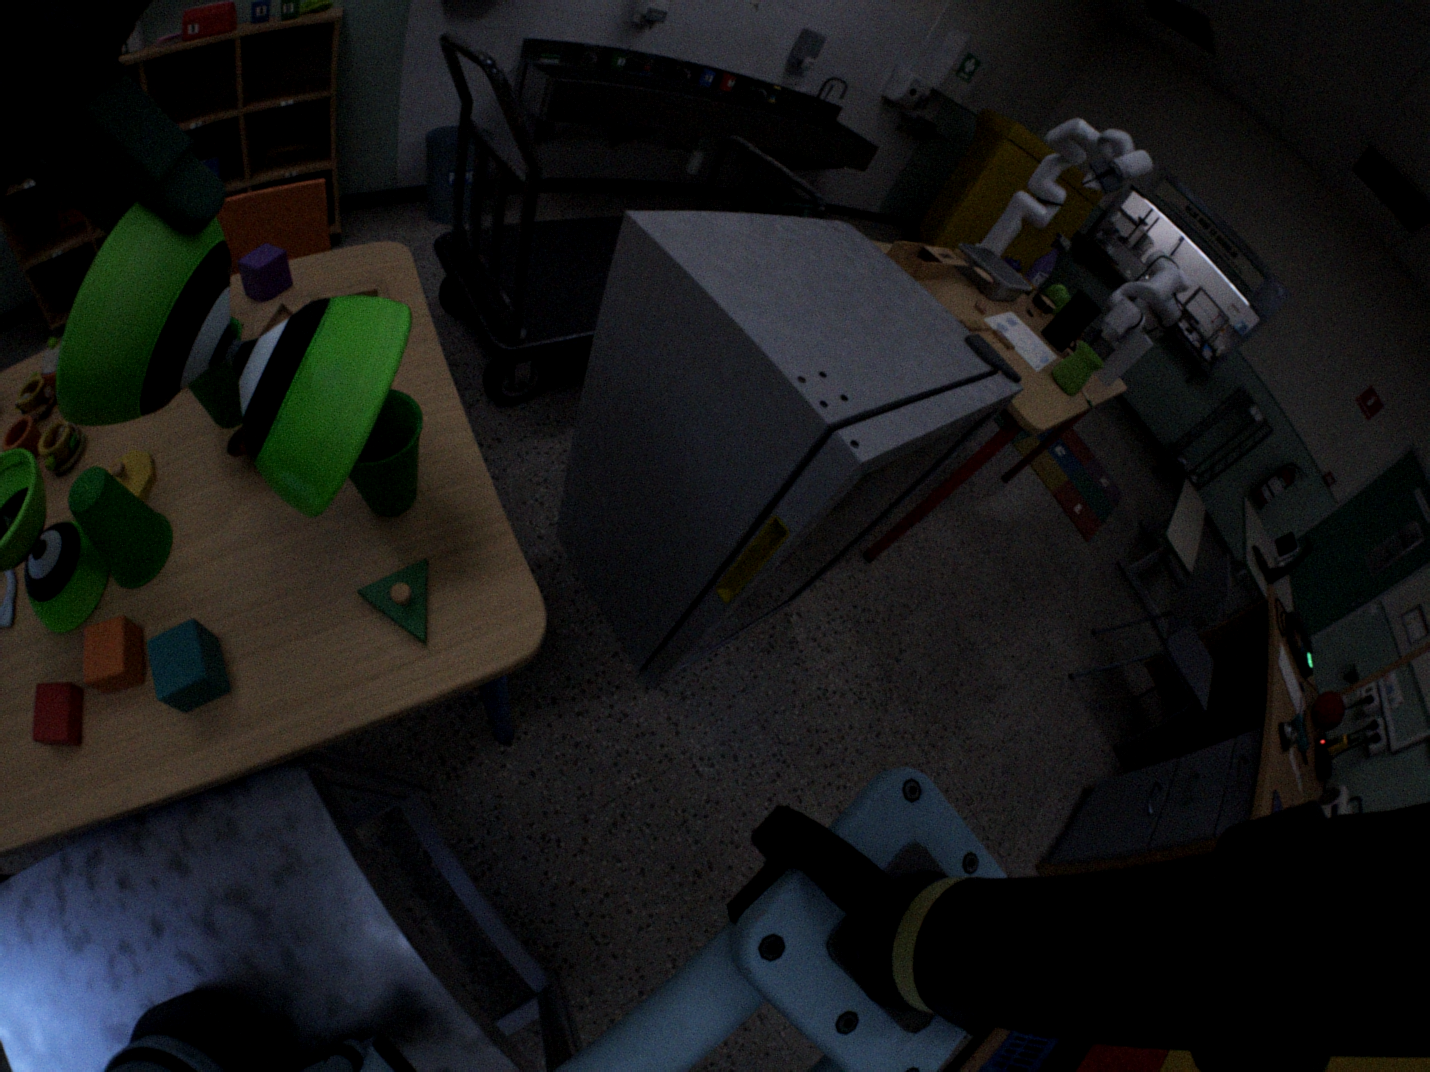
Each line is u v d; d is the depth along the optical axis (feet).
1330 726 2.883
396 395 1.237
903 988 0.214
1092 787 4.447
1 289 1.972
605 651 3.782
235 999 0.604
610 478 2.890
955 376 2.084
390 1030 0.766
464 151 3.556
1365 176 3.129
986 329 3.883
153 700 0.834
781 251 2.151
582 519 3.475
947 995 0.185
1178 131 7.579
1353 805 2.171
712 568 2.382
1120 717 5.385
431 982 0.896
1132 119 8.469
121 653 0.767
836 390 1.665
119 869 0.611
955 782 4.138
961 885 0.241
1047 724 4.878
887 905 0.261
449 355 4.754
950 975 0.188
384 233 5.477
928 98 7.910
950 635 5.051
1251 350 8.487
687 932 2.860
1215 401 9.836
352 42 3.495
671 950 2.759
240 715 0.948
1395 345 4.688
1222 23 3.431
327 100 3.900
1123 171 3.225
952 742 4.360
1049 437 6.249
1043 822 4.182
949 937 0.204
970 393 2.052
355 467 1.110
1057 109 10.065
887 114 8.760
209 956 0.638
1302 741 2.660
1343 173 3.785
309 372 0.531
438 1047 0.788
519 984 2.330
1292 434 8.077
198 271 0.392
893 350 1.986
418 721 3.027
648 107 5.510
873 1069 0.206
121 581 0.900
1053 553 6.600
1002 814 4.098
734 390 1.824
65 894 0.451
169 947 0.580
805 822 0.300
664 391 2.167
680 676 3.879
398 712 1.146
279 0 2.397
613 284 2.170
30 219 1.722
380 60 3.945
